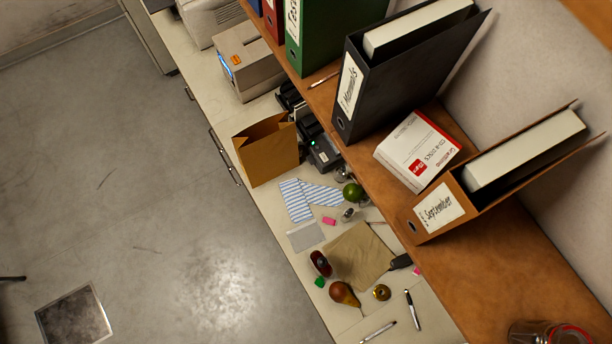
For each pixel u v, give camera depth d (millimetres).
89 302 2168
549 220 831
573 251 813
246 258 2255
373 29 657
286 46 946
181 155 2457
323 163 1393
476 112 867
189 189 2386
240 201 2364
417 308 1324
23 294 2180
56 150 2461
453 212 606
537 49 649
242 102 1547
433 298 1335
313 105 954
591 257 776
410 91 813
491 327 793
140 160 2444
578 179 708
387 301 1331
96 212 2335
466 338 799
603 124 610
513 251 843
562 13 580
